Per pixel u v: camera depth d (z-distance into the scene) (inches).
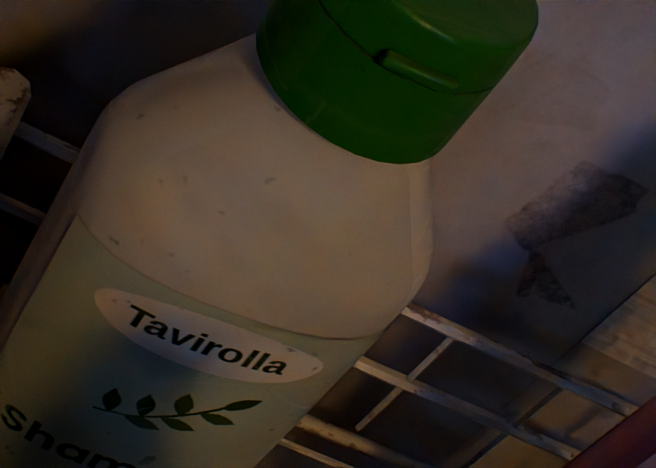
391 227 9.25
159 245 9.24
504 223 14.93
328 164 8.64
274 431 11.24
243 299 9.55
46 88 14.34
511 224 14.93
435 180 14.59
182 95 9.07
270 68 8.46
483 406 17.44
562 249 15.11
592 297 15.63
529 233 14.99
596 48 12.97
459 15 7.86
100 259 9.54
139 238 9.26
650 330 15.88
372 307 9.78
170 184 8.99
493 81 8.27
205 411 10.70
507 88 13.51
